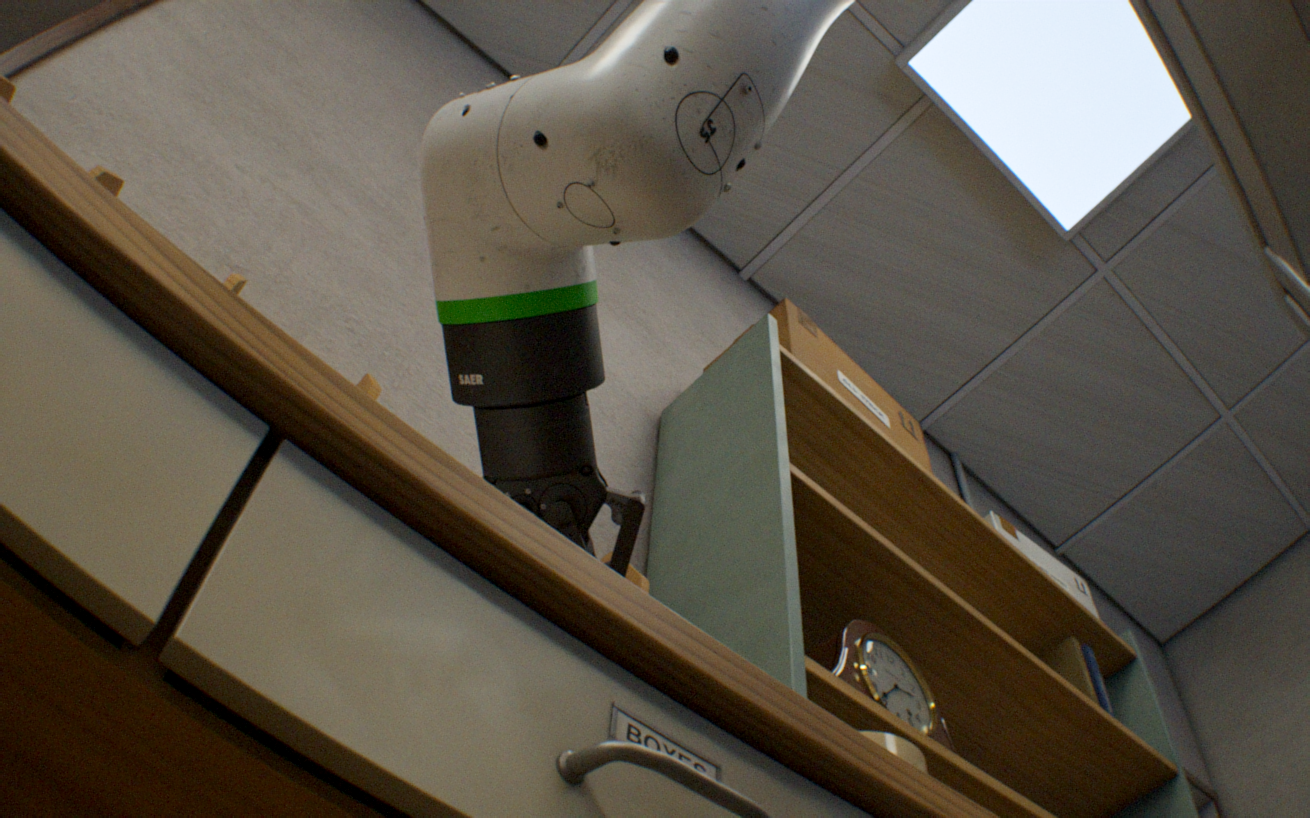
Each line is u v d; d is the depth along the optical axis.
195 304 0.398
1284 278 0.335
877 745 0.546
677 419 1.629
